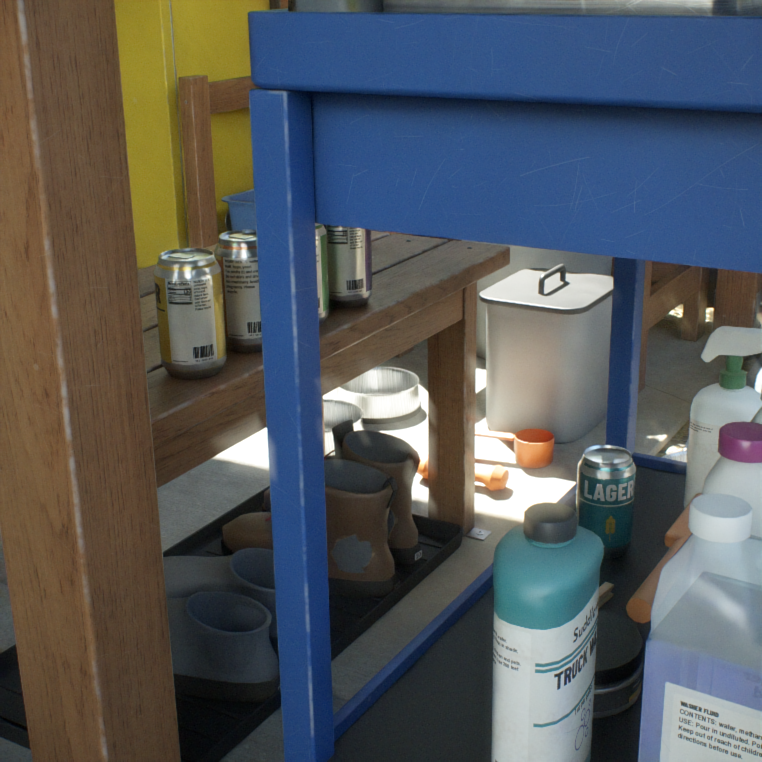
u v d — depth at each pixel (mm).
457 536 1791
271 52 826
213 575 1552
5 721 1416
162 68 2836
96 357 876
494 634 950
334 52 800
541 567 921
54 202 816
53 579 922
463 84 759
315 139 871
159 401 1146
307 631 976
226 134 3066
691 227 749
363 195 865
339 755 1066
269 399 922
